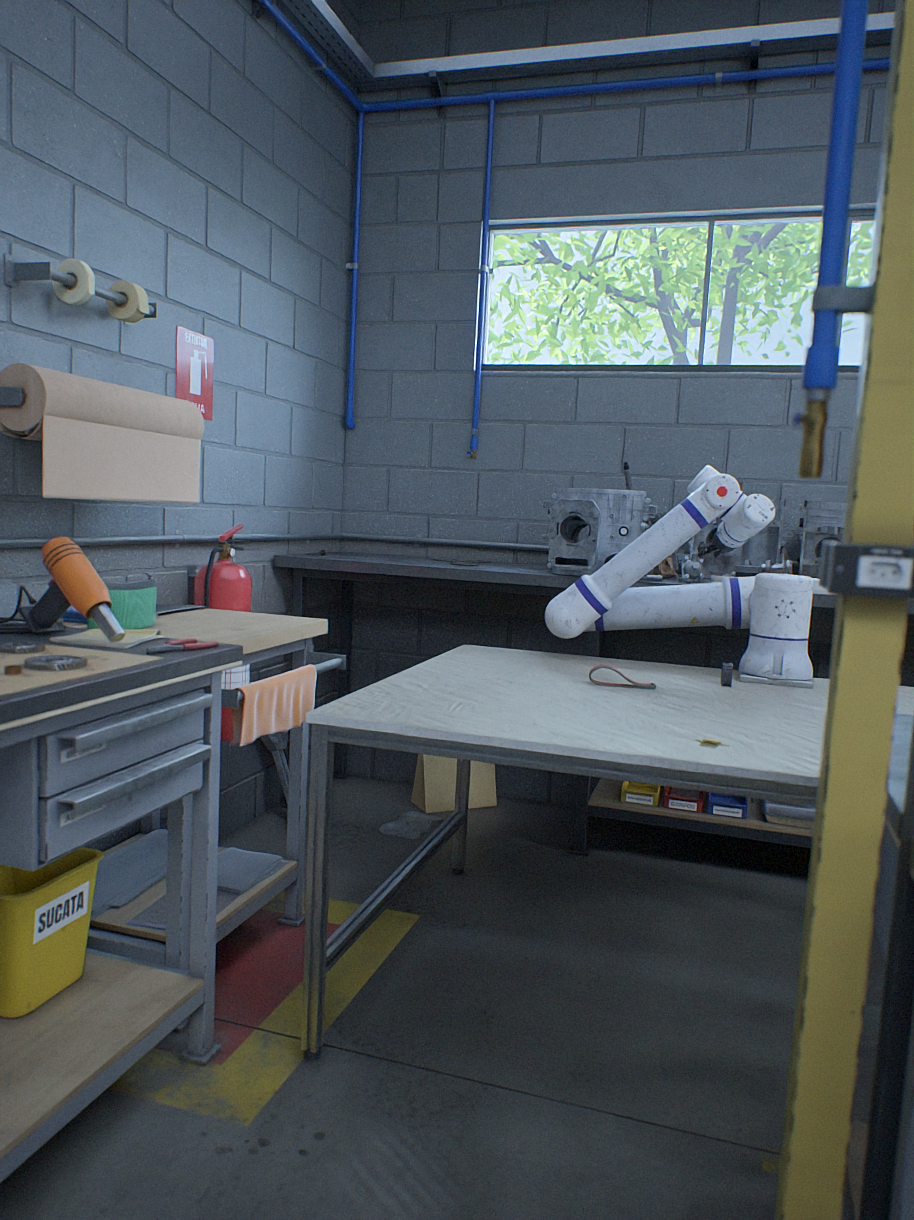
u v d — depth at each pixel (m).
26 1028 1.705
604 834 3.474
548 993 2.292
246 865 2.487
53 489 2.054
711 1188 1.647
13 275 2.116
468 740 1.779
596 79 3.491
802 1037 0.964
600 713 2.025
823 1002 0.954
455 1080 1.922
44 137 2.177
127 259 2.497
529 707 2.049
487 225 3.617
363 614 3.985
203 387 2.888
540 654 2.848
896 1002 0.939
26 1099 1.506
